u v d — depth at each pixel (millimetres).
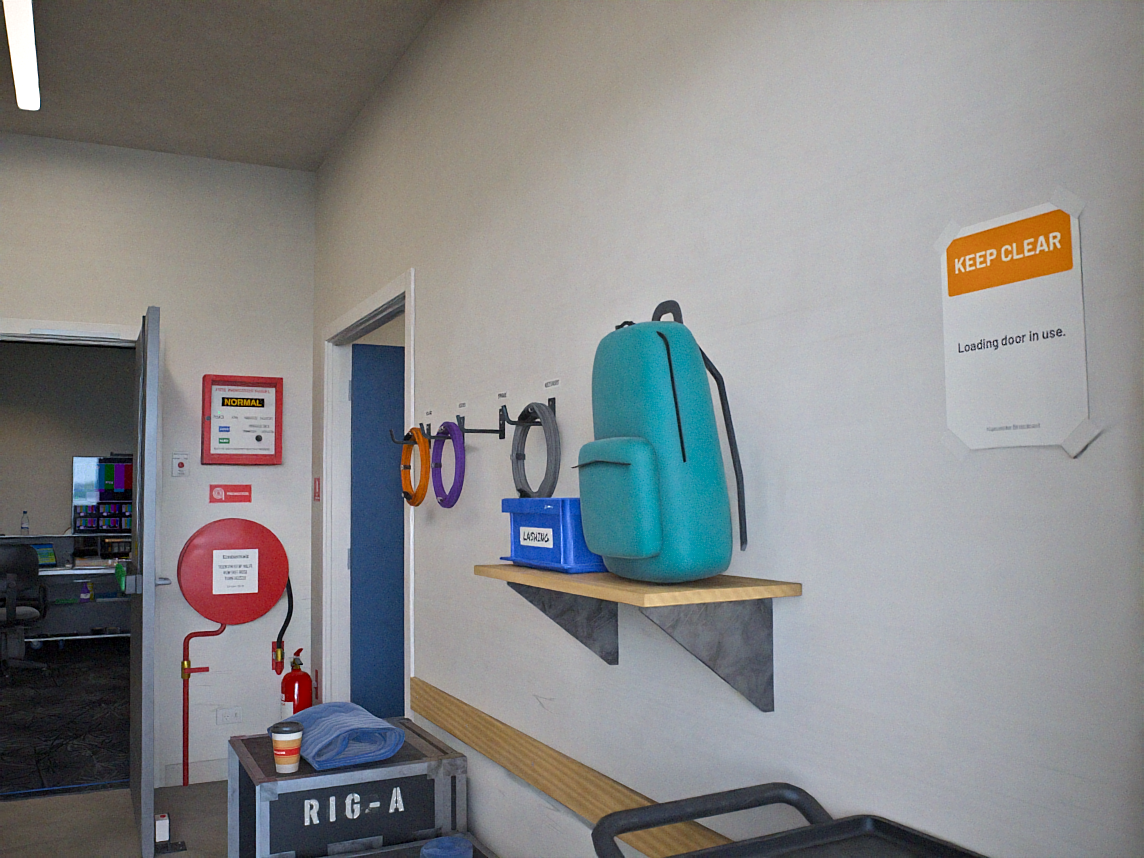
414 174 3423
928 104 1336
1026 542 1182
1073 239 1129
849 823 1345
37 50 3471
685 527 1499
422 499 3108
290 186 4838
